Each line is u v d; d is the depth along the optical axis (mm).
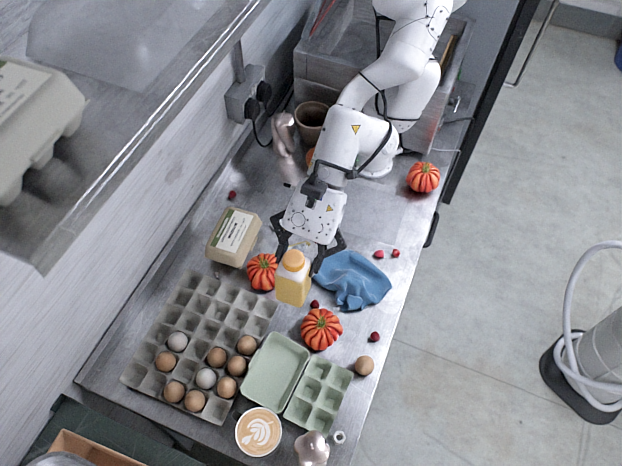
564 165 2623
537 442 1840
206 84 1126
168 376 1040
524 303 2160
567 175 2584
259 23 1283
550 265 2273
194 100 1099
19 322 806
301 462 865
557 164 2626
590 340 1774
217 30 638
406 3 852
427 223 1315
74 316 946
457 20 1423
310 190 783
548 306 2155
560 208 2460
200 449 1797
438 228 2373
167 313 1141
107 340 1061
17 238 453
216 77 1160
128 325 1119
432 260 2272
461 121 1538
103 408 1188
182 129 1093
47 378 932
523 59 3123
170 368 1043
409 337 2059
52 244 463
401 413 1886
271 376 1061
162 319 1128
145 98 562
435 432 1850
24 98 457
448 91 1241
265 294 1186
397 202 1352
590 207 2469
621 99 2932
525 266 2266
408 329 2078
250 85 1249
